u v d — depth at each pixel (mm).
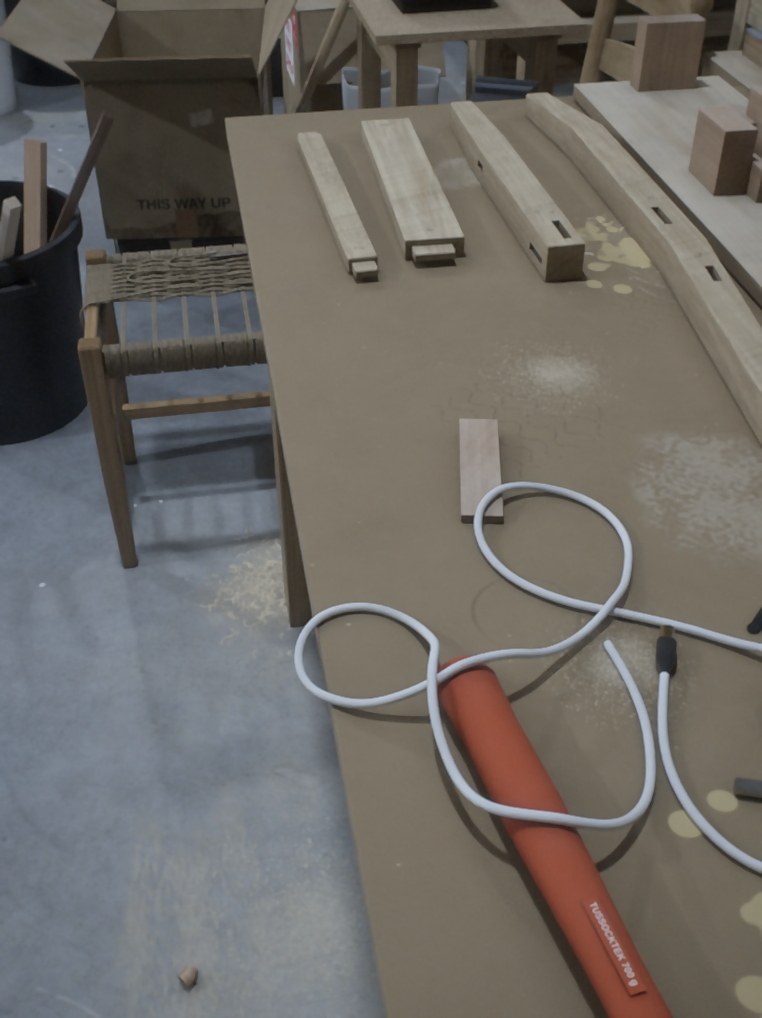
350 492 829
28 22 2459
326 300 1057
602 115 1381
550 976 535
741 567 762
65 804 1578
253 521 2064
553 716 661
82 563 1976
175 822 1554
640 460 858
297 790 1596
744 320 948
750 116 1260
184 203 2569
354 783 624
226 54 2886
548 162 1316
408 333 1008
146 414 1962
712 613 728
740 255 1080
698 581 751
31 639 1831
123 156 2494
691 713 662
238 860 1507
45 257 2052
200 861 1506
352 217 1158
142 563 1975
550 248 1061
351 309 1043
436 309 1042
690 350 984
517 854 588
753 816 605
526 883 575
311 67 3080
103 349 1703
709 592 743
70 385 2274
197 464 2202
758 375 880
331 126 1411
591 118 1429
